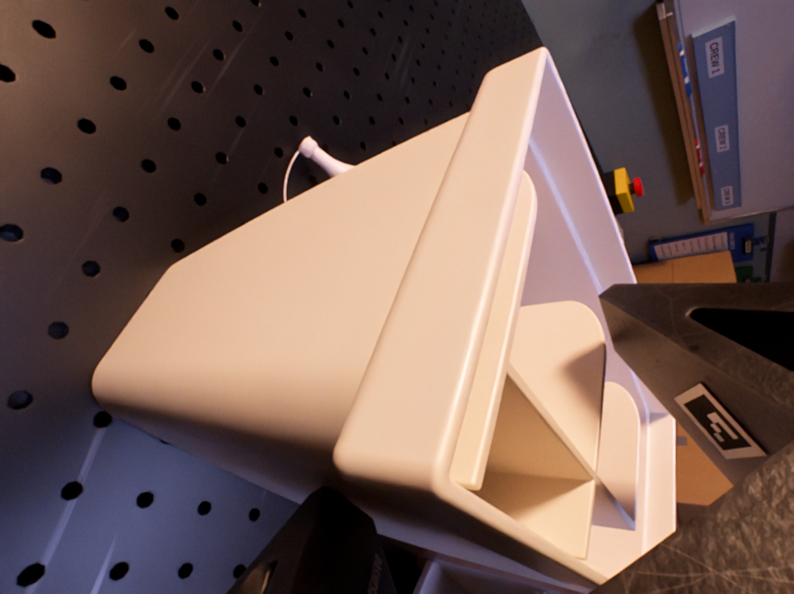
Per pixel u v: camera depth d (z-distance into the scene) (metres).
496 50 0.489
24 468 0.122
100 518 0.136
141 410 0.103
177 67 0.177
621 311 0.070
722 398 0.056
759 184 1.010
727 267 1.209
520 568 0.113
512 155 0.055
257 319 0.076
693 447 0.830
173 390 0.085
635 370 0.080
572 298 0.126
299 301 0.070
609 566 0.146
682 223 1.234
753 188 1.026
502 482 0.078
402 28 0.328
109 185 0.151
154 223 0.164
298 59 0.236
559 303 0.097
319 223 0.088
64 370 0.134
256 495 0.186
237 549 0.174
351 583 0.059
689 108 0.851
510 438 0.063
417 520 0.075
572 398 0.080
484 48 0.460
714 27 0.688
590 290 0.120
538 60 0.070
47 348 0.131
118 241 0.152
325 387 0.052
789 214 1.102
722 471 0.069
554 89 0.079
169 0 0.176
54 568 0.125
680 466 0.813
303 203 0.104
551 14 0.745
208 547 0.164
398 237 0.064
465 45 0.420
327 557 0.058
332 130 0.252
